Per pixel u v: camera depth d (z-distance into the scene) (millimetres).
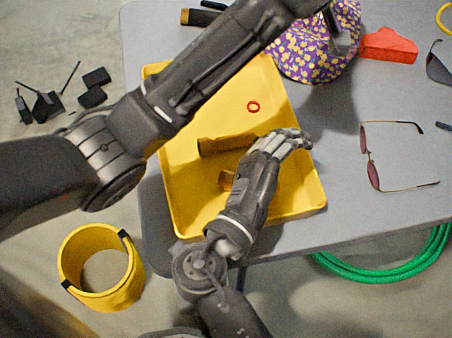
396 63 935
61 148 414
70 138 470
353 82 904
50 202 381
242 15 427
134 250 1289
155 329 1376
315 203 761
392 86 906
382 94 895
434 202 791
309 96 883
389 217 775
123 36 935
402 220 773
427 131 860
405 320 1412
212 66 447
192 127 835
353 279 1437
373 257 1509
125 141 485
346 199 788
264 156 612
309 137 661
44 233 1498
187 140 822
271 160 601
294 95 882
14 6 1983
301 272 1479
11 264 1441
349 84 901
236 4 445
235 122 843
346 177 807
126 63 902
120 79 1797
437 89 910
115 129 486
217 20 460
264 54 874
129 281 1247
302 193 785
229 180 754
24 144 372
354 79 908
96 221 1527
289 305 1428
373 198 790
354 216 774
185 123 481
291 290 1451
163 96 464
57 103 1698
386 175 812
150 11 971
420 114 878
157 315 1397
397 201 790
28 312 136
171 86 460
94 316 1383
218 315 520
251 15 427
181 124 480
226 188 762
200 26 954
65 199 411
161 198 774
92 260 1466
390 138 848
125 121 477
